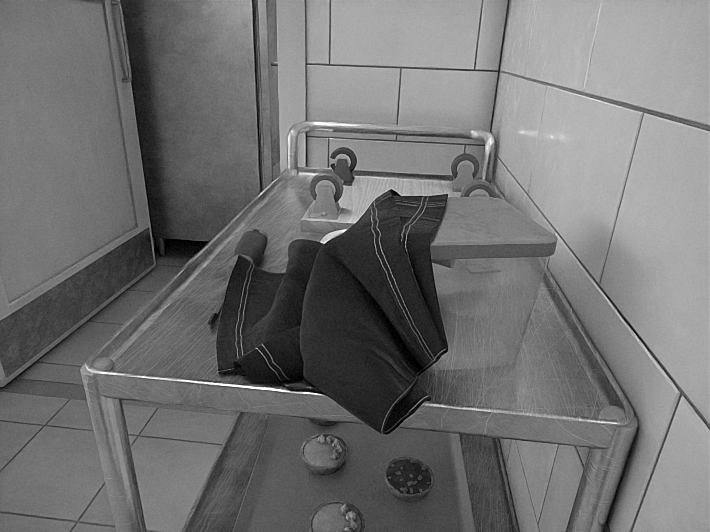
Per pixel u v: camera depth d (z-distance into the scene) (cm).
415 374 39.3
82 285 203.5
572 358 44.6
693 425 29.3
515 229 40.2
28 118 169.9
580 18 54.6
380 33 101.9
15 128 164.9
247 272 55.5
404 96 106.2
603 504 37.7
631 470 36.1
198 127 240.7
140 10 222.7
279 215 79.2
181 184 253.3
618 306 40.2
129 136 227.0
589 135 49.3
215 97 234.1
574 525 39.8
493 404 38.5
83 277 203.7
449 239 37.7
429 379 41.2
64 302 193.7
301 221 72.0
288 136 100.6
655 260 35.0
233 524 64.6
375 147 111.2
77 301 201.3
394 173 102.3
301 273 52.0
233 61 226.8
